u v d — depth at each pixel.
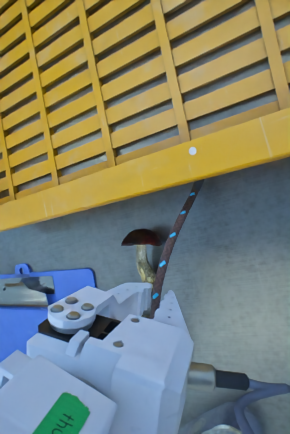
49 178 0.330
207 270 0.244
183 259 0.254
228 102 0.222
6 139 0.356
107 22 0.274
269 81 0.207
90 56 0.283
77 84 0.295
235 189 0.229
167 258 0.189
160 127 0.252
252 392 0.120
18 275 0.364
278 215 0.214
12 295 0.356
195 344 0.253
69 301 0.137
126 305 0.170
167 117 0.248
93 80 0.283
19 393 0.075
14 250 0.369
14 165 0.351
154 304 0.187
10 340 0.380
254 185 0.222
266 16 0.204
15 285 0.347
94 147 0.288
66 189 0.213
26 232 0.356
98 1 0.277
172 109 0.245
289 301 0.214
